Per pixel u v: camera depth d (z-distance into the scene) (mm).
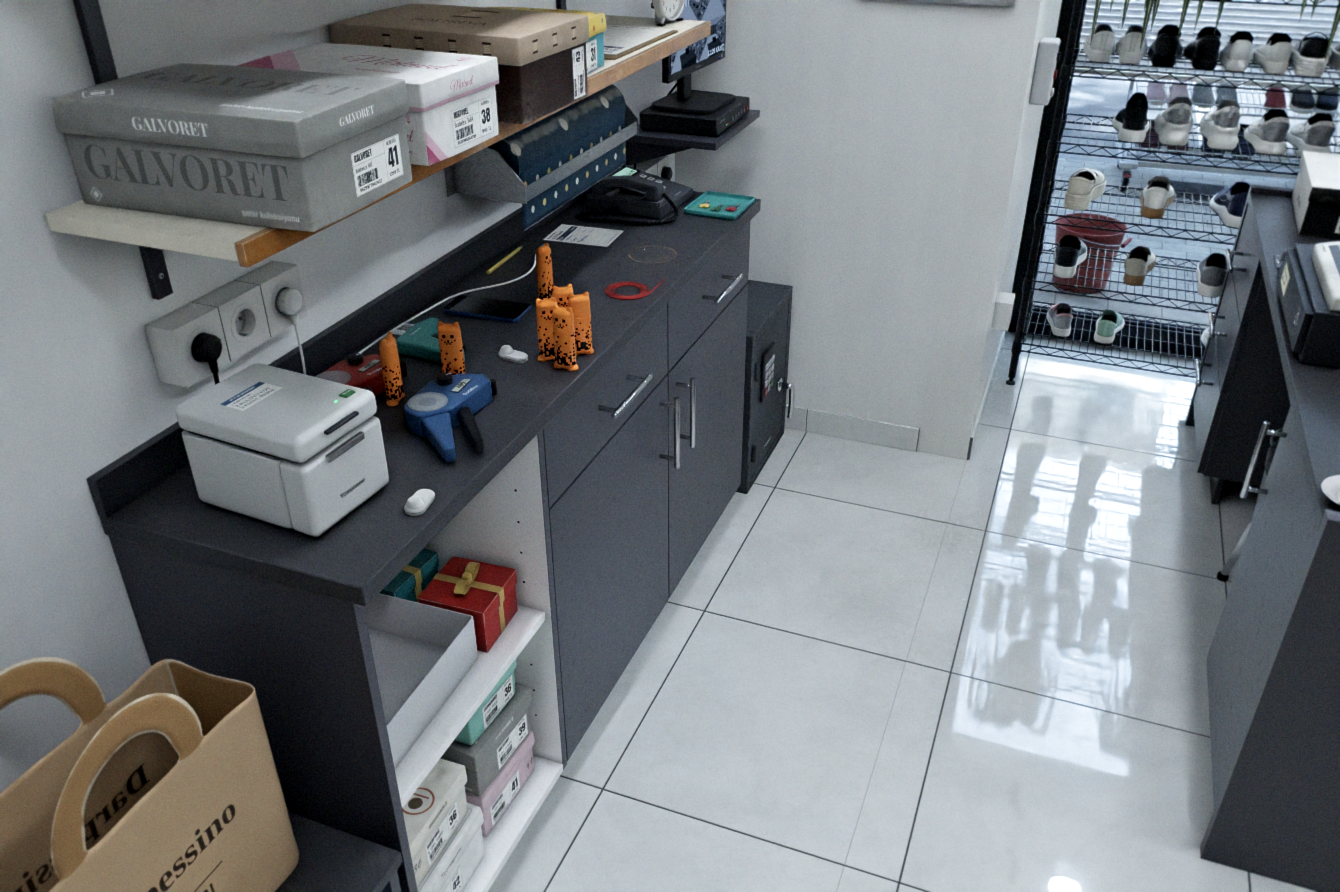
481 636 1792
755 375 2923
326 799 1556
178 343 1429
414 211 1965
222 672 1497
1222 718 2087
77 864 1094
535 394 1711
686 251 2261
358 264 1840
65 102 1208
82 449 1378
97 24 1270
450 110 1418
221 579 1392
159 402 1484
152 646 1532
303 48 1547
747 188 3098
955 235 2940
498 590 1807
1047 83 2823
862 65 2817
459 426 1623
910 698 2385
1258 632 1935
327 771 1519
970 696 2390
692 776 2195
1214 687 2217
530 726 2008
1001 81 2710
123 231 1217
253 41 1522
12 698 1177
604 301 2033
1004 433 3392
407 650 1809
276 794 1385
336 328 1789
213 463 1384
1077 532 2929
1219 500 3064
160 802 1194
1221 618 2285
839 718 2333
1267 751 1855
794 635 2568
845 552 2853
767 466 3226
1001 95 2726
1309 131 3069
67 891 1089
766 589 2719
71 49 1258
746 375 2903
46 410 1318
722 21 2791
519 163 2018
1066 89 3177
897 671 2460
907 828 2082
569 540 1913
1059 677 2441
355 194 1241
